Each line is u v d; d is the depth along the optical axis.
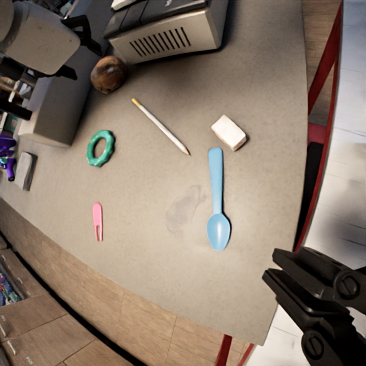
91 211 0.369
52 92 0.360
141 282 0.293
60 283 1.715
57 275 1.754
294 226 0.215
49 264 1.847
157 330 1.174
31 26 0.177
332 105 0.275
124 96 0.385
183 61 0.333
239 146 0.254
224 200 0.260
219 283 0.242
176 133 0.310
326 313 0.055
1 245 2.246
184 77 0.325
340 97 0.245
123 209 0.332
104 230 0.345
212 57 0.307
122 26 0.268
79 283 1.579
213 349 0.991
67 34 0.220
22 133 0.370
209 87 0.299
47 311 1.360
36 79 0.493
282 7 0.261
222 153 0.272
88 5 0.371
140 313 1.254
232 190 0.257
